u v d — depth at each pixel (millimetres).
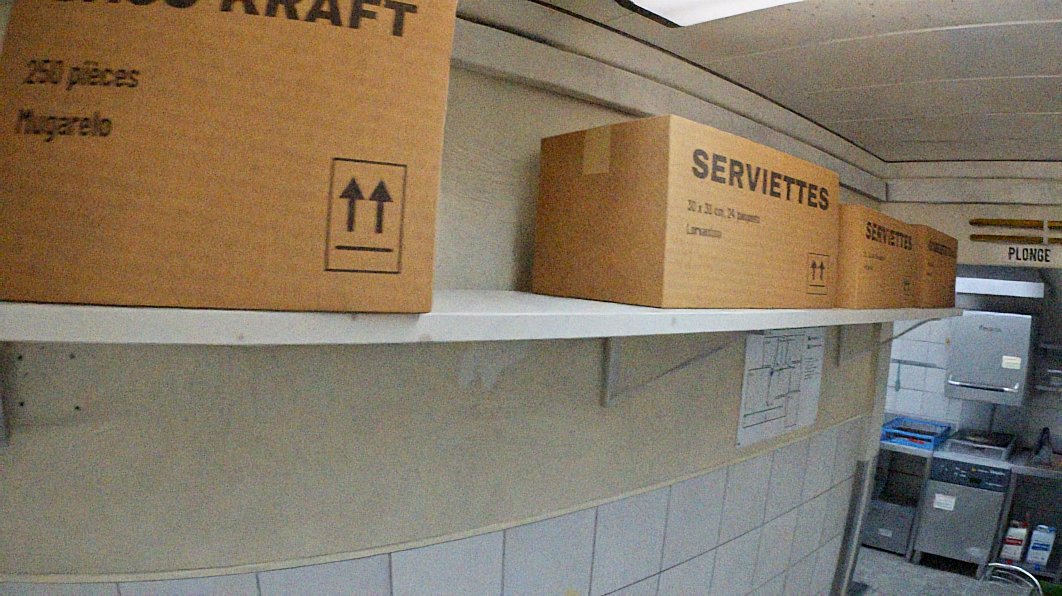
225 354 674
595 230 780
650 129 708
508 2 865
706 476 1283
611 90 993
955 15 702
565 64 929
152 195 333
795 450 1540
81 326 300
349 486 784
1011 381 3347
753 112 1291
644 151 715
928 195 1662
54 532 517
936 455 3767
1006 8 629
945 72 931
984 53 801
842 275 971
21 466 495
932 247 1267
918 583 3494
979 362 3550
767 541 1497
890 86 1074
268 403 711
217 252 361
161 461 620
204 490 655
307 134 390
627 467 1125
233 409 682
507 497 954
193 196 349
